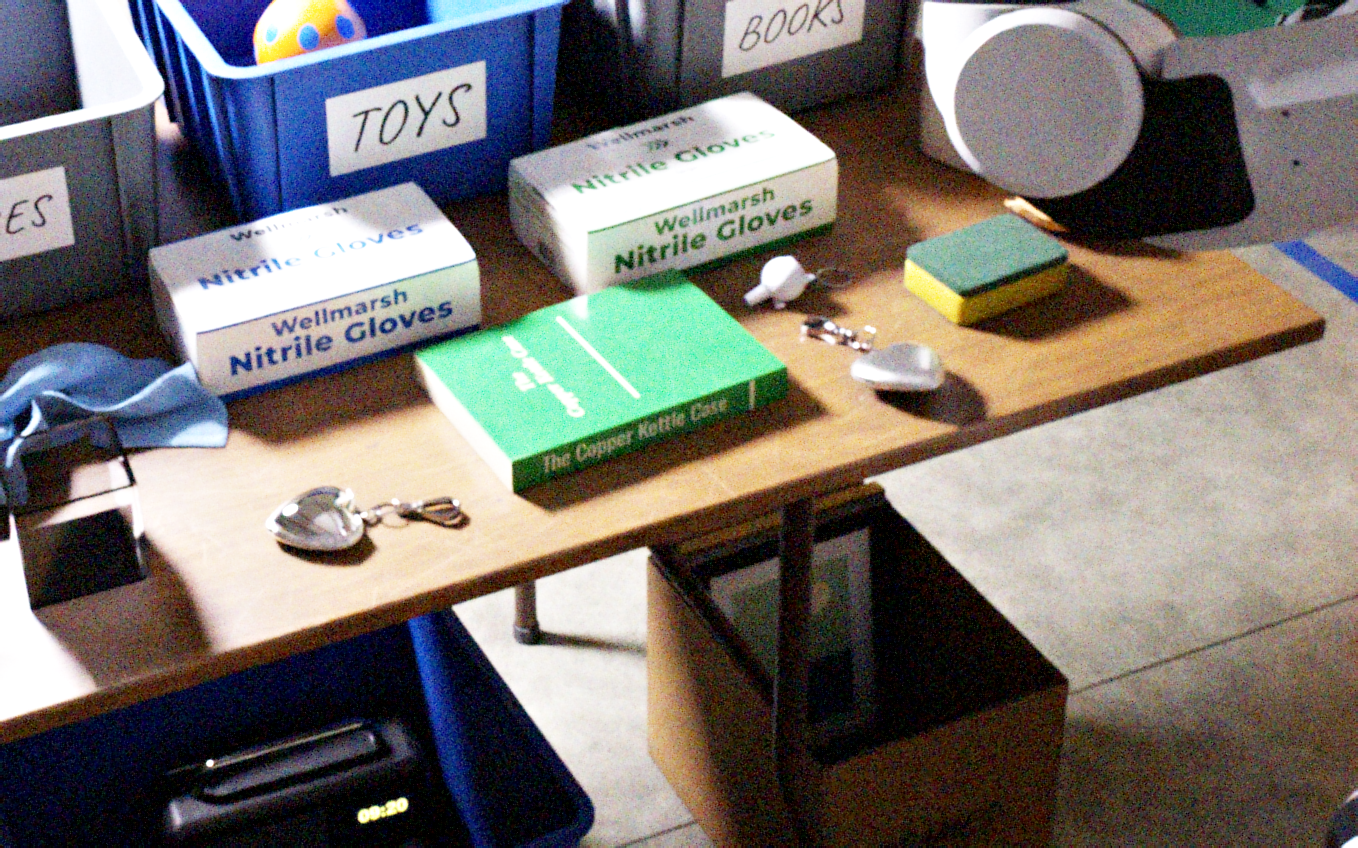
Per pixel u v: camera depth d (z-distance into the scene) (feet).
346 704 6.852
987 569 7.699
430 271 4.904
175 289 4.943
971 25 2.979
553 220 5.121
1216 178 2.775
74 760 6.542
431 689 6.602
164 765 6.679
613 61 5.685
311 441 4.735
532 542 4.368
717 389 4.612
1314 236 2.833
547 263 5.225
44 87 6.175
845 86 5.770
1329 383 8.417
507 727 6.047
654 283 4.988
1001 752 6.096
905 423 4.580
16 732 4.094
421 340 4.982
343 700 6.841
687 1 5.392
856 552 6.738
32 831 6.591
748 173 5.126
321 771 6.488
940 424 4.565
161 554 4.453
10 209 5.101
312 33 5.873
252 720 6.737
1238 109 2.783
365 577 4.327
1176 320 4.800
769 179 5.107
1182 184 2.799
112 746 6.574
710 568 6.547
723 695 6.372
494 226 5.433
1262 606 7.401
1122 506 7.918
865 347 4.755
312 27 5.878
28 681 4.163
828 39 5.661
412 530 4.438
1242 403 8.364
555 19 5.350
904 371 4.604
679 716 6.748
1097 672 7.212
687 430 4.624
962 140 2.925
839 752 6.940
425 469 4.609
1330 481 7.921
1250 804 6.666
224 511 4.554
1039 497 8.007
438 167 5.456
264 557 4.412
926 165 5.478
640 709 7.276
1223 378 8.511
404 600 4.262
